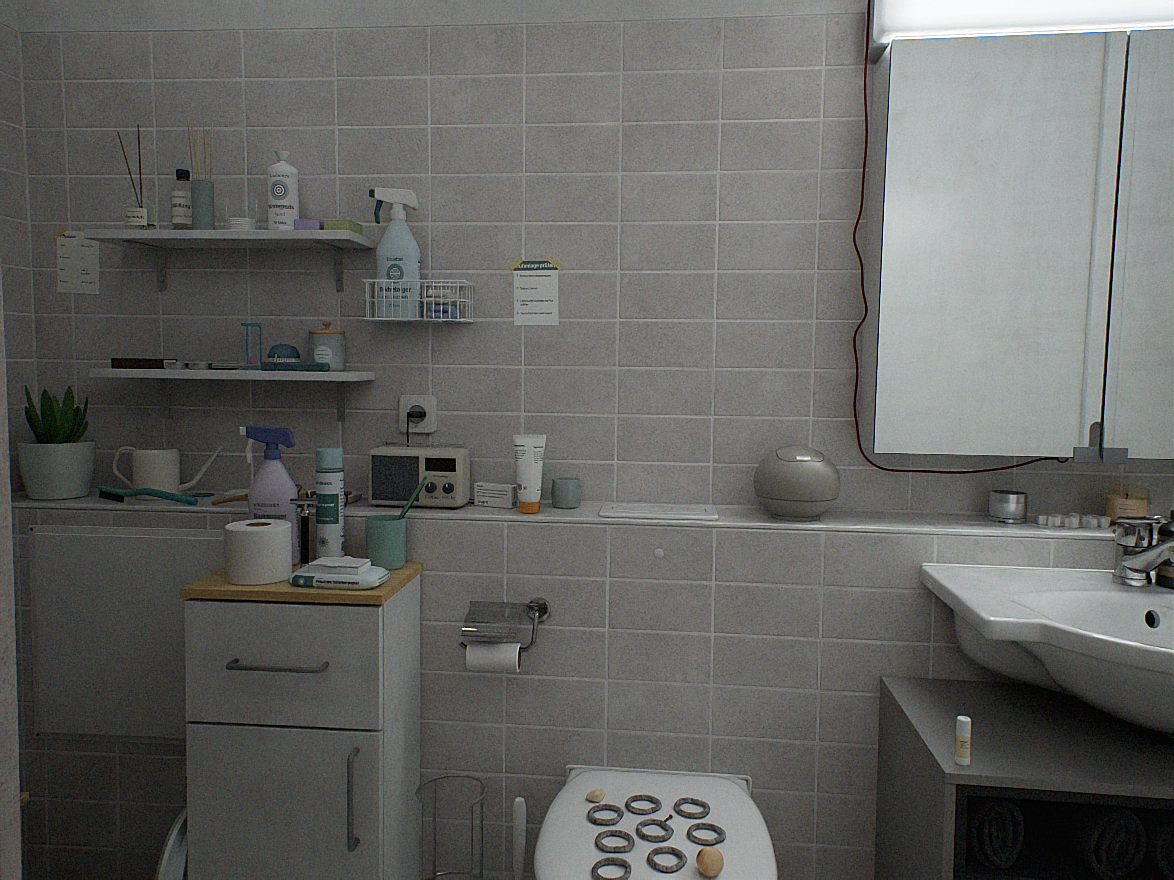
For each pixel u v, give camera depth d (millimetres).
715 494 1909
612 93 1866
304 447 1995
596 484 1934
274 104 1941
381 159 1927
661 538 1733
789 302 1862
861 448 1820
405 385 1960
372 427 1975
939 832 1331
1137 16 1602
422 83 1905
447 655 1796
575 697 1775
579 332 1912
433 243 1929
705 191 1862
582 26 1862
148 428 2029
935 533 1678
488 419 1947
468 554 1775
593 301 1903
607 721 1773
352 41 1913
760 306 1868
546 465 1942
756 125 1841
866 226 1834
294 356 1907
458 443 1958
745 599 1725
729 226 1862
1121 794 1284
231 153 1960
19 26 1988
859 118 1820
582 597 1758
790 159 1839
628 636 1755
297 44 1926
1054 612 1479
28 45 1987
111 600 1851
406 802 1723
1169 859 1311
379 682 1552
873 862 1739
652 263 1884
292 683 1568
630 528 1737
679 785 1595
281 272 1969
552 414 1932
